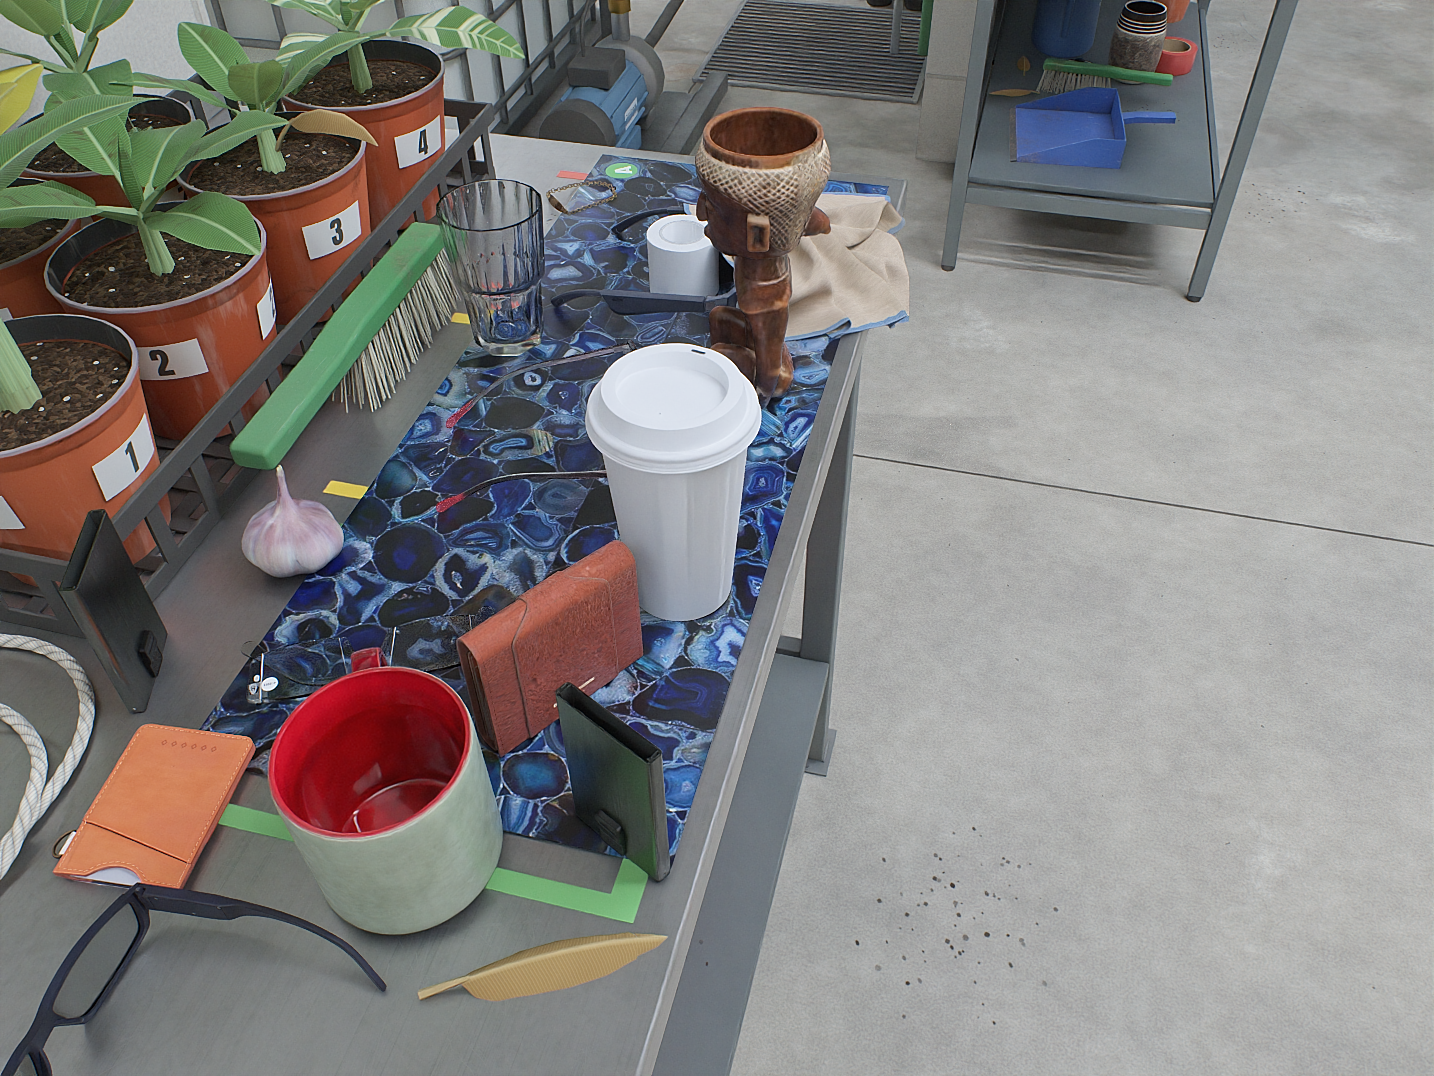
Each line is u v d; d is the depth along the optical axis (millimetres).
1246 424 2171
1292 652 1782
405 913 544
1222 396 2232
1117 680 1748
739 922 1244
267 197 836
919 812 1591
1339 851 1541
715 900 1263
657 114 3012
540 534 760
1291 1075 1339
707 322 930
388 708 575
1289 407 2205
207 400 805
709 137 722
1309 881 1511
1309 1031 1374
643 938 558
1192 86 2721
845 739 1678
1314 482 2055
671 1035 1160
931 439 2151
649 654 687
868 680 1754
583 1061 523
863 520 2000
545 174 1112
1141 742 1668
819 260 907
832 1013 1396
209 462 819
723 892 1269
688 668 680
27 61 1014
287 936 567
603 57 2682
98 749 646
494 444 826
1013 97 2690
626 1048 526
